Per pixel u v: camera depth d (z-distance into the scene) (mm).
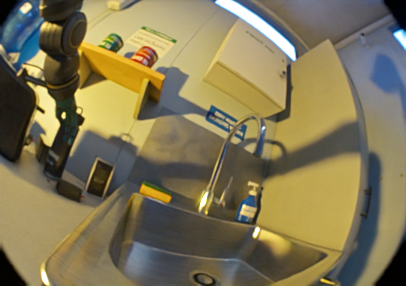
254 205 499
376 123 492
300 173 457
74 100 175
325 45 481
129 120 472
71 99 165
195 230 382
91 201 282
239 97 620
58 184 199
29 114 144
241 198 565
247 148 626
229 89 597
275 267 272
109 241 93
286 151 578
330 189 307
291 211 409
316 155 418
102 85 450
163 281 188
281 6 1034
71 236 61
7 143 86
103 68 389
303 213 359
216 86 612
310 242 269
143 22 556
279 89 567
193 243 367
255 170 613
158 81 372
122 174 433
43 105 332
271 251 331
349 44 781
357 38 617
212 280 235
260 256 349
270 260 307
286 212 427
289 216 405
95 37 454
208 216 414
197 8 712
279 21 1152
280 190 510
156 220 350
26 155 182
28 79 84
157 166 474
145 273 193
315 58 554
